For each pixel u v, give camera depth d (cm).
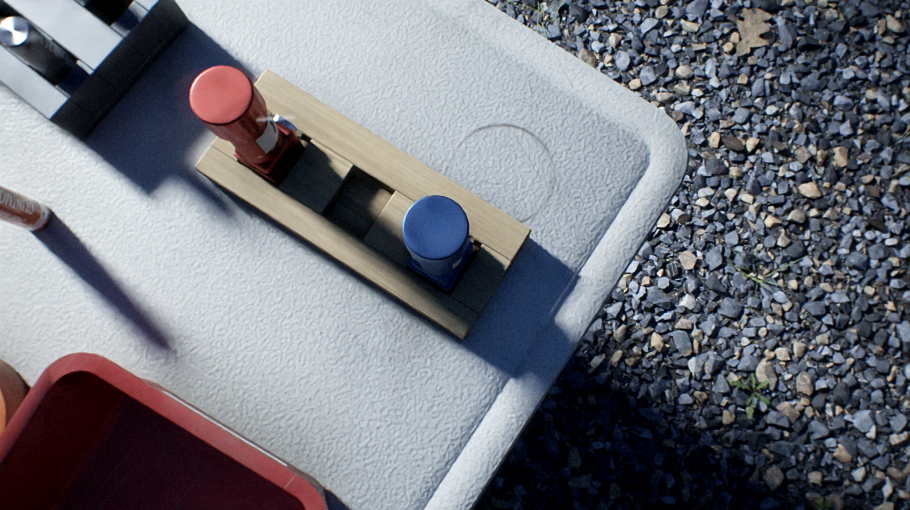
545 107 43.2
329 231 39.5
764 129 121.2
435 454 39.2
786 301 115.6
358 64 43.7
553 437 111.7
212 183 42.3
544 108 43.2
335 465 39.1
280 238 41.6
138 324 40.6
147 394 33.0
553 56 43.9
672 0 126.9
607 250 41.5
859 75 123.5
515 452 111.0
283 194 40.0
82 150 42.6
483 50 43.9
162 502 38.3
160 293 41.0
